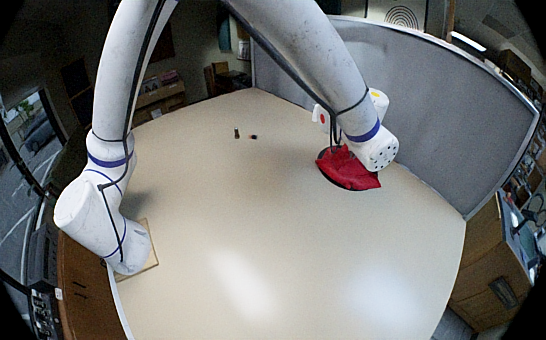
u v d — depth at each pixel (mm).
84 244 204
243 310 316
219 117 1056
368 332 231
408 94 551
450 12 242
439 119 467
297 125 968
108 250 262
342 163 647
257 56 1291
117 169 343
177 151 798
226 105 1200
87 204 217
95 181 277
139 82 276
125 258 309
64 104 1143
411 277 321
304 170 696
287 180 656
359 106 242
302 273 395
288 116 1052
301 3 131
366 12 814
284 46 181
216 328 270
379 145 292
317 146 818
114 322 451
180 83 2492
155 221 500
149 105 2559
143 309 264
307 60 189
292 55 191
